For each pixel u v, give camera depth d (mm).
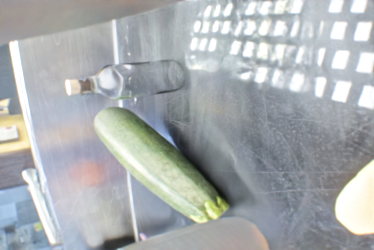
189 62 258
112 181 466
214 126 244
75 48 381
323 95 153
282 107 178
